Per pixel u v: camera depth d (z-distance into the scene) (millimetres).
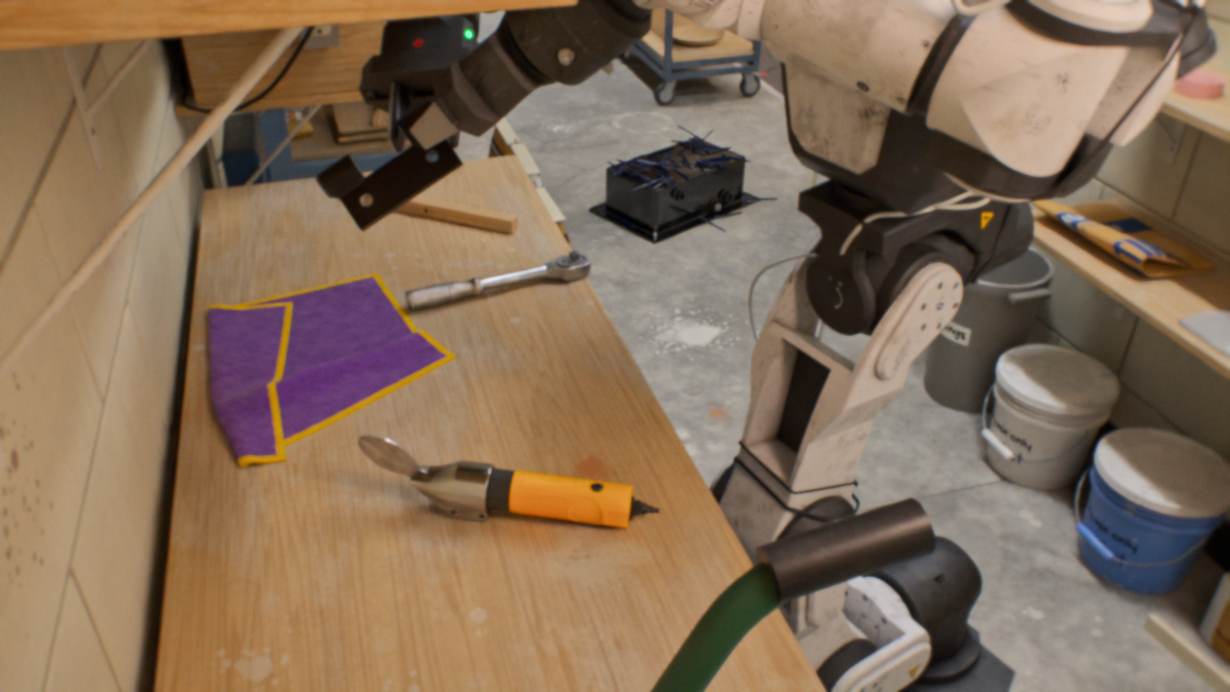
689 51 4369
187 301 1411
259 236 1487
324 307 1307
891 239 1050
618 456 1050
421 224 1517
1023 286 2293
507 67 736
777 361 1216
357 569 916
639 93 4572
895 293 1098
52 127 851
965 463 2357
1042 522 2187
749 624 528
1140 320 2192
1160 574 1973
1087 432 2156
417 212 1540
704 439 2440
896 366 1122
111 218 1019
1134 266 1877
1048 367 2254
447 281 1368
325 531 959
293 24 420
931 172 972
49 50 882
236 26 414
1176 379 2120
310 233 1494
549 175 3795
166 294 1257
